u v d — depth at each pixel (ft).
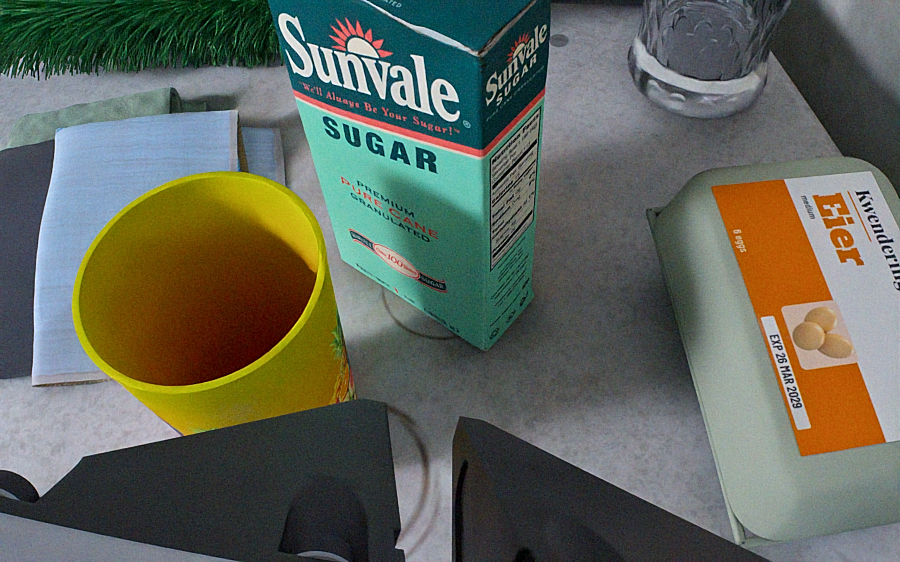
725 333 0.931
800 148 1.353
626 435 1.090
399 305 1.223
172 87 1.520
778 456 0.832
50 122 1.393
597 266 1.242
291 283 0.984
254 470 0.263
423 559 1.013
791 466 0.823
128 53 1.444
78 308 0.757
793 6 1.931
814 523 0.859
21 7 1.336
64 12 1.360
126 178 1.272
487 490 0.310
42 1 1.346
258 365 0.713
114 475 0.230
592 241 1.268
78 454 1.114
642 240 1.264
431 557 1.014
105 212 1.237
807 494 0.817
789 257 0.960
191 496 0.228
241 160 1.356
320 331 0.787
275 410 0.802
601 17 1.561
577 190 1.325
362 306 1.225
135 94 1.412
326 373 0.851
